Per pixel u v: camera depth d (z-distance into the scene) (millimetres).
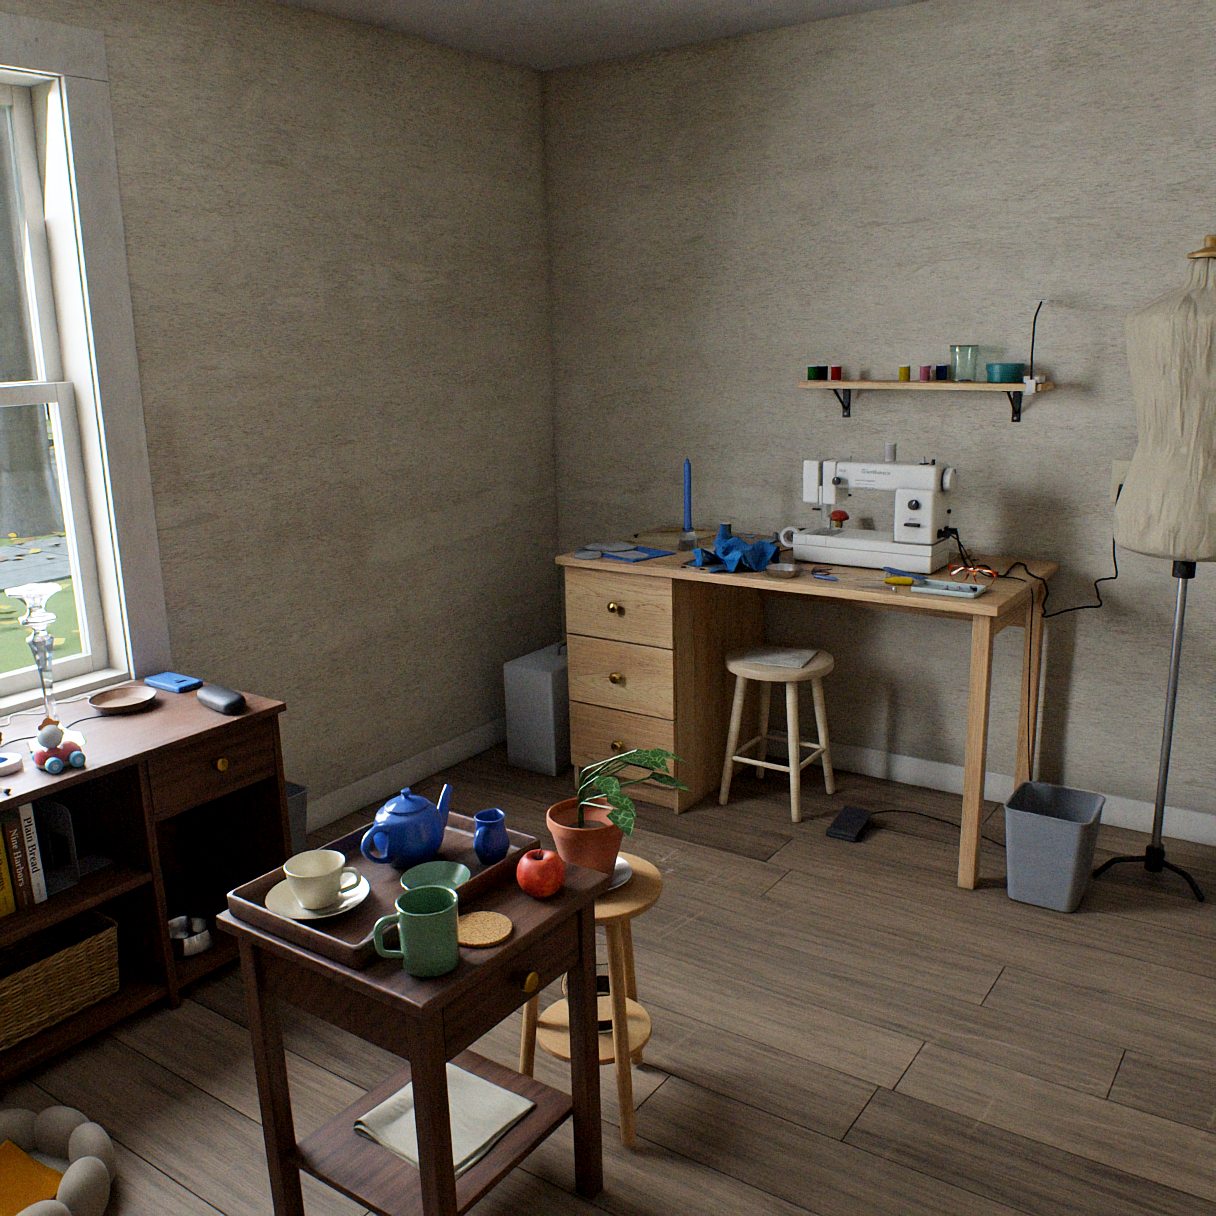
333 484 3196
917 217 3129
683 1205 1819
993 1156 1903
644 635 3233
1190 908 2695
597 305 3798
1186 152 2717
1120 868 2909
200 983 2493
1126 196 2816
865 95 3138
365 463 3287
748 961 2536
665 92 3488
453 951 1466
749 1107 2051
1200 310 2430
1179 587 2665
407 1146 1721
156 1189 1871
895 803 3358
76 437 2624
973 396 3146
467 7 2960
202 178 2729
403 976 1463
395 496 3403
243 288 2868
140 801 2279
